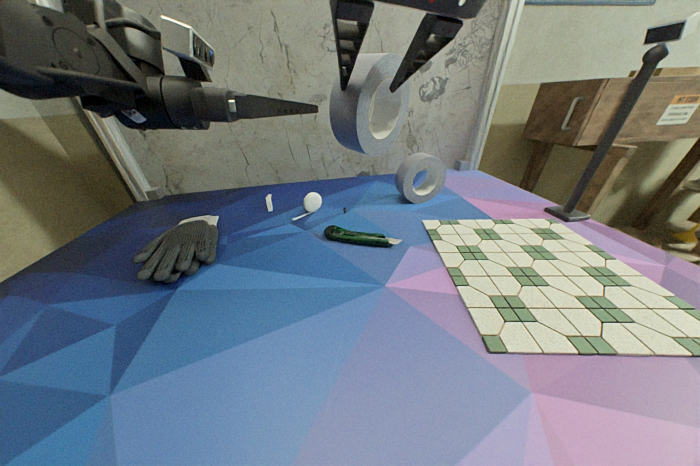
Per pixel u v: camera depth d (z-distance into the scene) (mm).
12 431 196
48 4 474
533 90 1061
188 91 218
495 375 219
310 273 370
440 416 193
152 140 661
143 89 202
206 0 514
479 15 590
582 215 461
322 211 572
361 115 258
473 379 217
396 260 387
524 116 1127
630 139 841
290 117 676
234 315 303
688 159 1268
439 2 171
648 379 205
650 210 1451
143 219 594
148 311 315
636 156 1324
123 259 433
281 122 681
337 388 218
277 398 213
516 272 336
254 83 617
